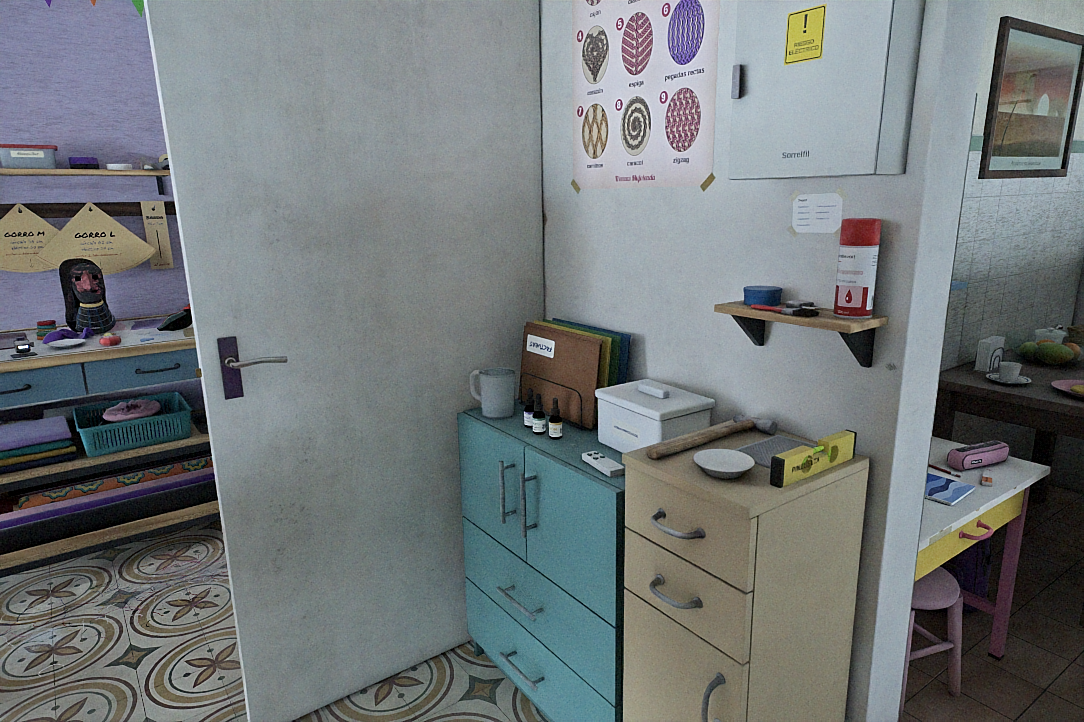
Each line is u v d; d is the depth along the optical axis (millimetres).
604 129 1791
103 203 2991
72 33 2843
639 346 1813
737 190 1485
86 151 2939
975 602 2122
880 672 1434
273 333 1665
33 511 2694
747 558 1141
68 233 2896
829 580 1307
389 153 1749
